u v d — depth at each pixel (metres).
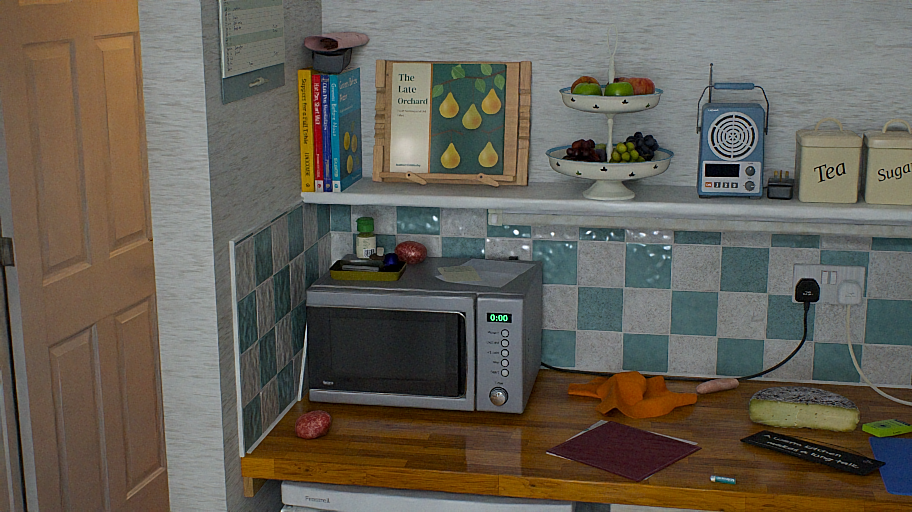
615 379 2.600
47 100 3.271
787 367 2.724
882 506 2.127
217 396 2.222
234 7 2.190
